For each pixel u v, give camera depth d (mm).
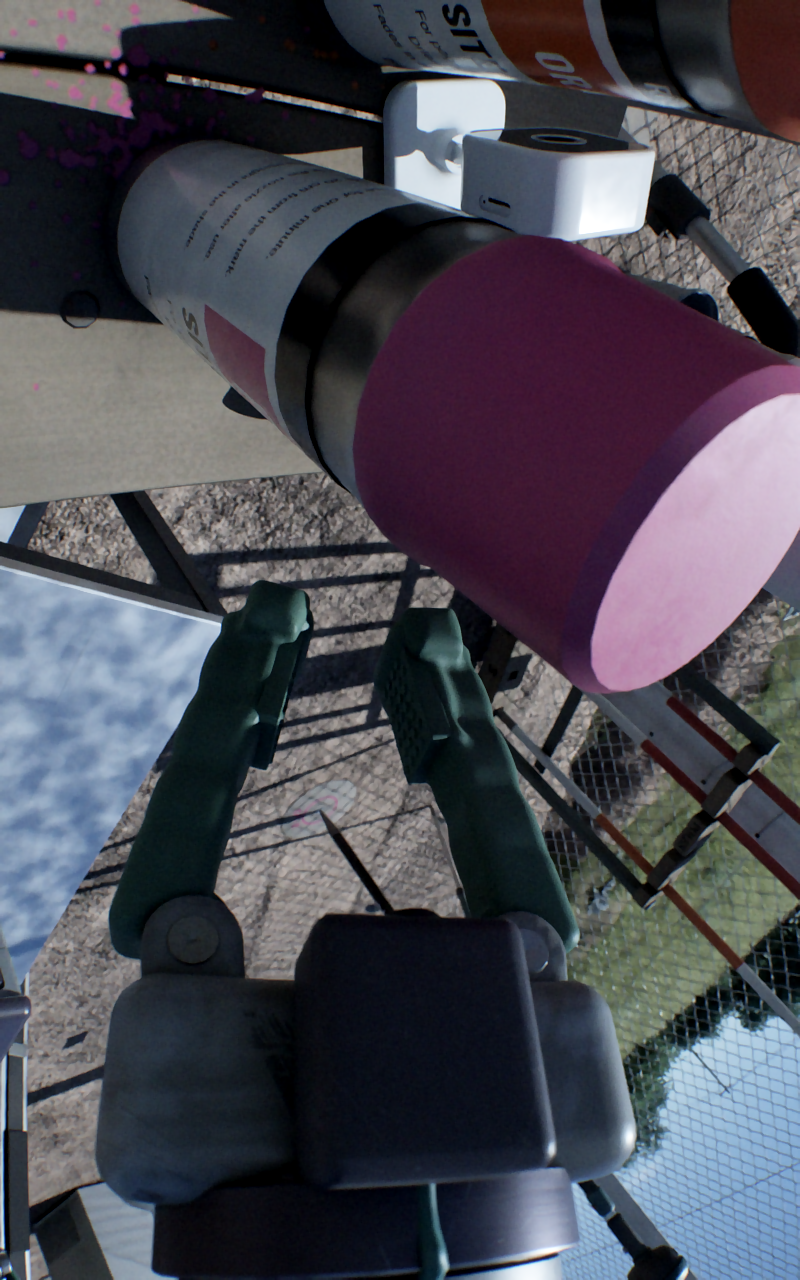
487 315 103
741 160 1401
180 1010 101
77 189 207
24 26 168
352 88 233
